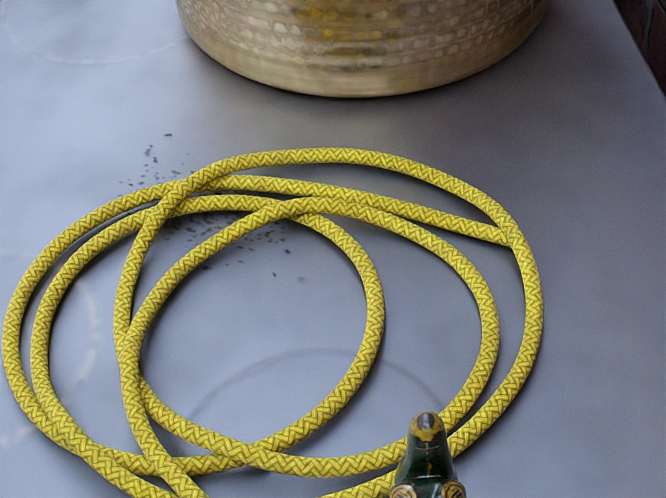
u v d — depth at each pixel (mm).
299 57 476
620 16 557
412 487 256
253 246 414
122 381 340
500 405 344
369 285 388
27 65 509
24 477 319
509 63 520
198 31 506
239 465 324
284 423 345
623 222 429
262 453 320
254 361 366
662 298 395
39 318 368
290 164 451
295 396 354
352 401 353
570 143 470
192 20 506
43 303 375
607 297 395
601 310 390
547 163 459
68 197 433
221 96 493
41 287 390
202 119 479
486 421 339
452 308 390
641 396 357
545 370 366
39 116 477
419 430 259
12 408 342
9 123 472
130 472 315
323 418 339
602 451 338
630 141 472
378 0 457
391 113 486
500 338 378
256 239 417
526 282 391
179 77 505
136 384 339
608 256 413
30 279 385
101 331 374
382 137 472
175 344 371
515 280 402
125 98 490
